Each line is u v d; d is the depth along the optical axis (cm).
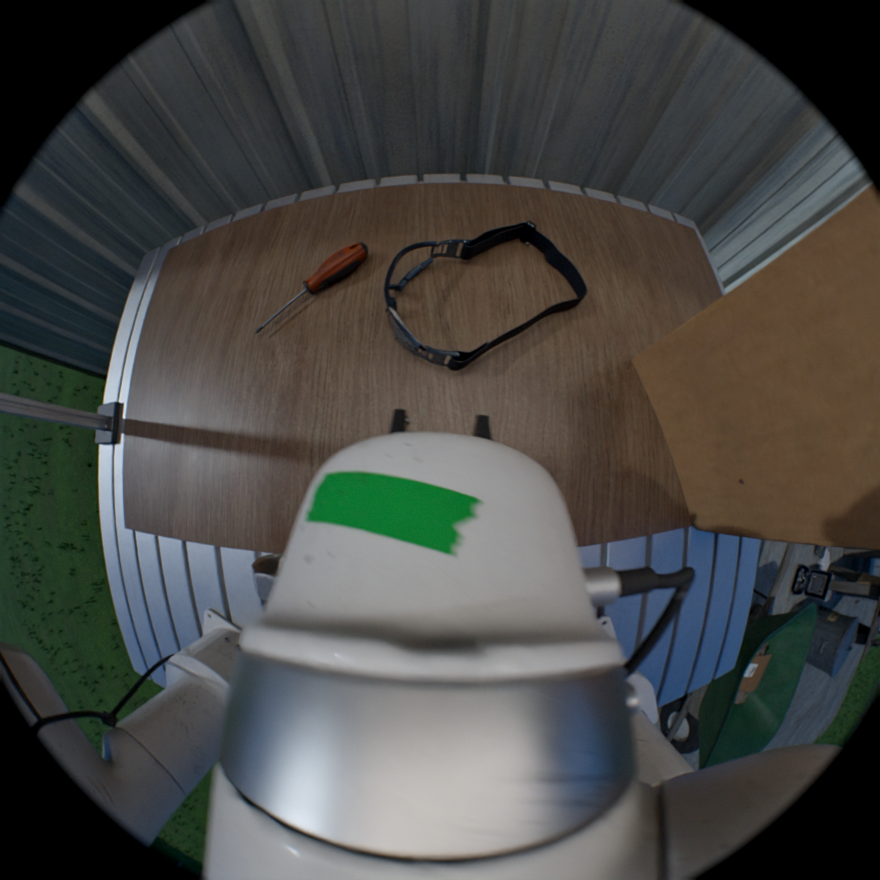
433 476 5.9
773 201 26.2
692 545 25.1
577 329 26.8
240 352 26.5
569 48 14.5
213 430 25.7
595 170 38.0
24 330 31.5
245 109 20.2
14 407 9.7
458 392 26.1
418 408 26.0
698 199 36.7
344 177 40.4
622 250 28.0
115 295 47.5
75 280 32.8
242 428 25.7
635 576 6.6
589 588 6.3
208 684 15.9
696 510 23.9
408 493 5.6
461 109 28.1
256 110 21.2
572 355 26.5
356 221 28.1
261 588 20.1
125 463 25.3
